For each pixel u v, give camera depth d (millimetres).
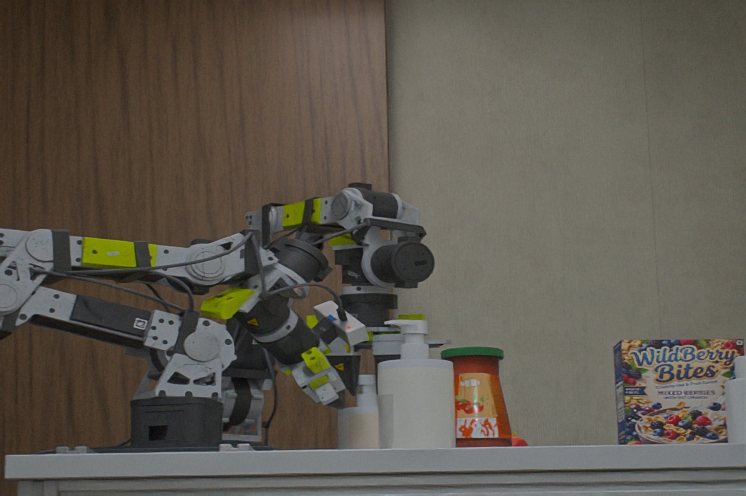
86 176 3392
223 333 2249
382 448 2028
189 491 1847
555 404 3281
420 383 2024
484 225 3372
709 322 3303
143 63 3442
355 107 3396
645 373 2307
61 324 2204
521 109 3425
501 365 3305
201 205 3365
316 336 2353
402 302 3345
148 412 2200
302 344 2326
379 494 1834
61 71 3448
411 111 3436
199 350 2221
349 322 2345
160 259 2242
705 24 3447
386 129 3382
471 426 2068
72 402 3286
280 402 3264
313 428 3249
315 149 3380
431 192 3394
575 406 3278
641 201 3367
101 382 3292
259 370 2683
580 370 3294
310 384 2312
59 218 3374
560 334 3313
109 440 3264
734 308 3307
